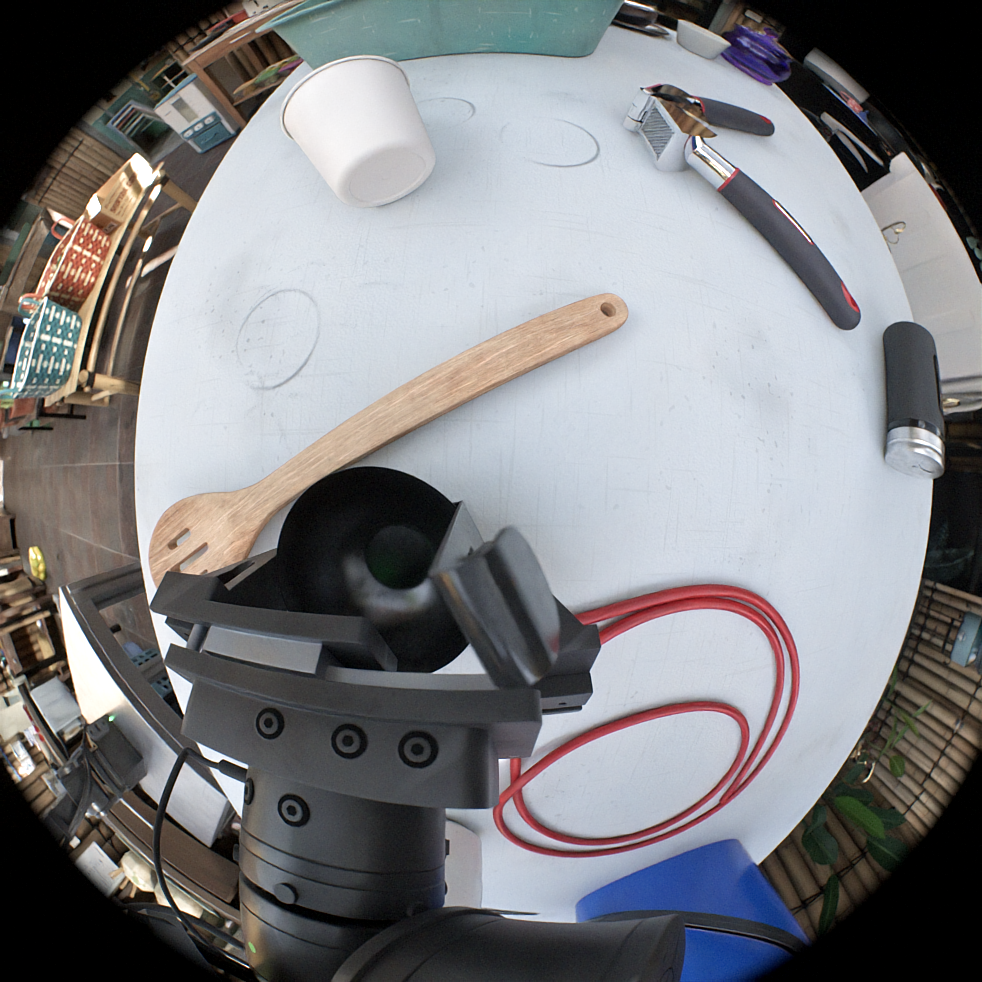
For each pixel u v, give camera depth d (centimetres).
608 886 17.9
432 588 15.3
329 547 14.4
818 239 13.4
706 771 16.7
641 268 14.4
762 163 12.8
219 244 14.3
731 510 15.2
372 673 7.4
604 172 13.8
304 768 5.2
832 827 33.9
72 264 29.0
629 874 18.1
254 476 15.5
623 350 14.8
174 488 15.6
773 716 15.7
